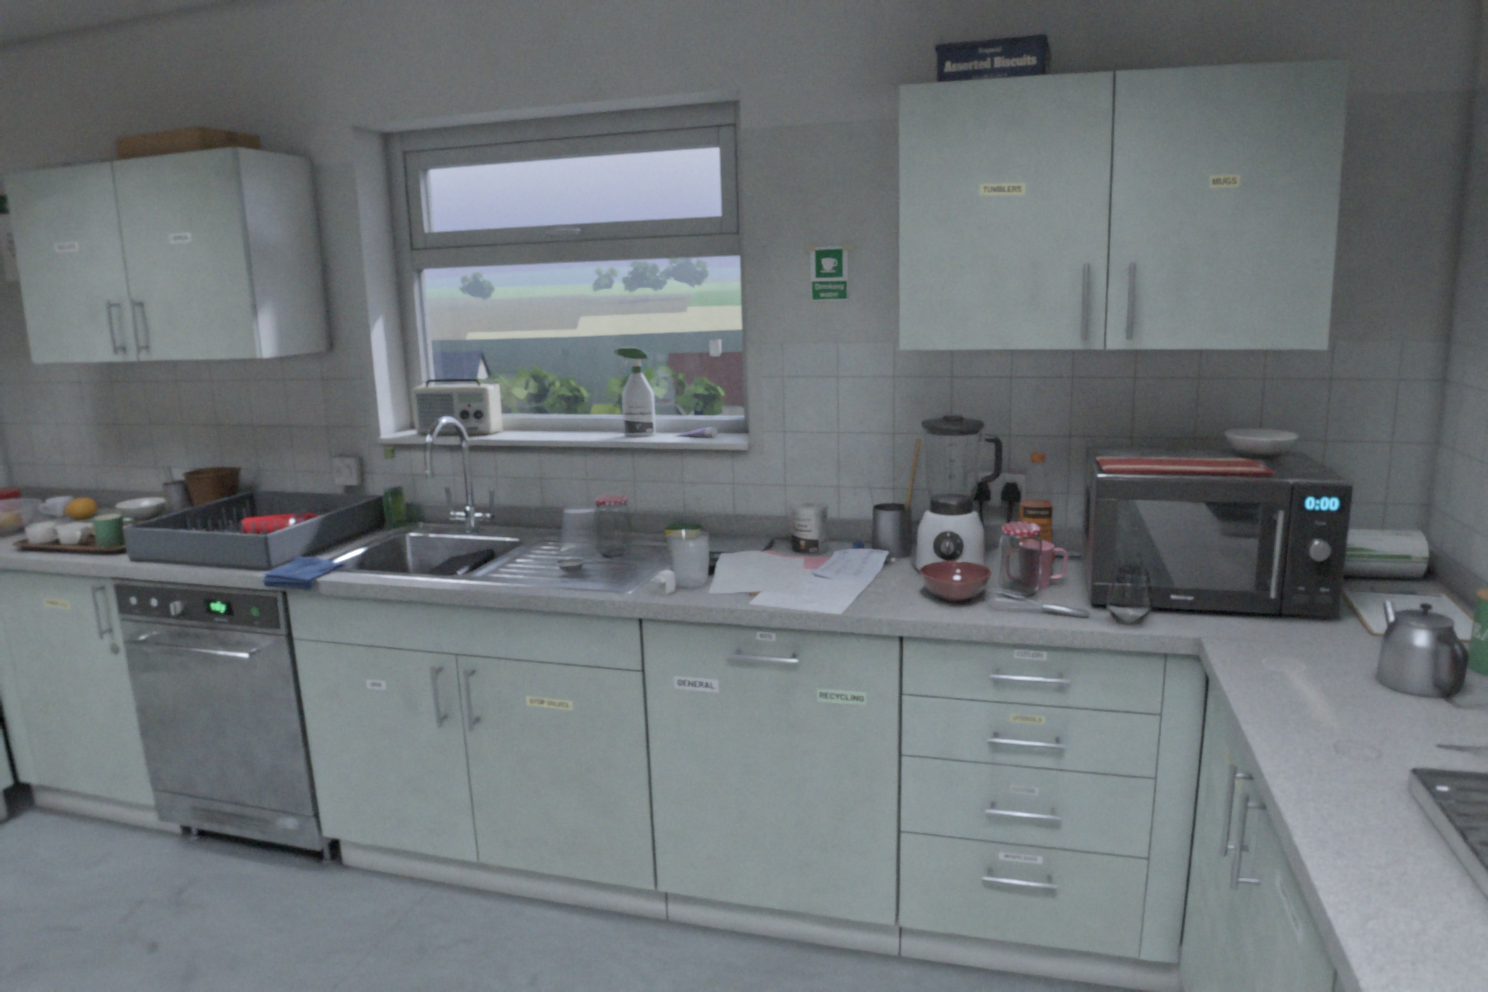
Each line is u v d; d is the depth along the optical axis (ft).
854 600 7.135
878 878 7.293
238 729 8.687
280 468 10.358
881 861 7.255
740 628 7.153
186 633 8.609
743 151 8.300
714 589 7.482
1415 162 6.959
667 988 7.347
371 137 9.562
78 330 9.403
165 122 9.832
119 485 11.062
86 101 10.053
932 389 8.301
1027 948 7.315
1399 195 7.036
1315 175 6.269
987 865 7.028
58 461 11.258
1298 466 6.739
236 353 8.924
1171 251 6.614
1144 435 7.911
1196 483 6.390
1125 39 7.318
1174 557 6.556
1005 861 6.983
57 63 10.056
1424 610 5.254
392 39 8.948
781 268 8.431
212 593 8.405
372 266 9.673
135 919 8.227
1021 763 6.789
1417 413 7.315
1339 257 7.239
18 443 11.384
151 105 9.835
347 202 9.446
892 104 7.888
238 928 8.114
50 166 9.215
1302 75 6.162
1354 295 7.266
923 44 7.722
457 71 8.843
